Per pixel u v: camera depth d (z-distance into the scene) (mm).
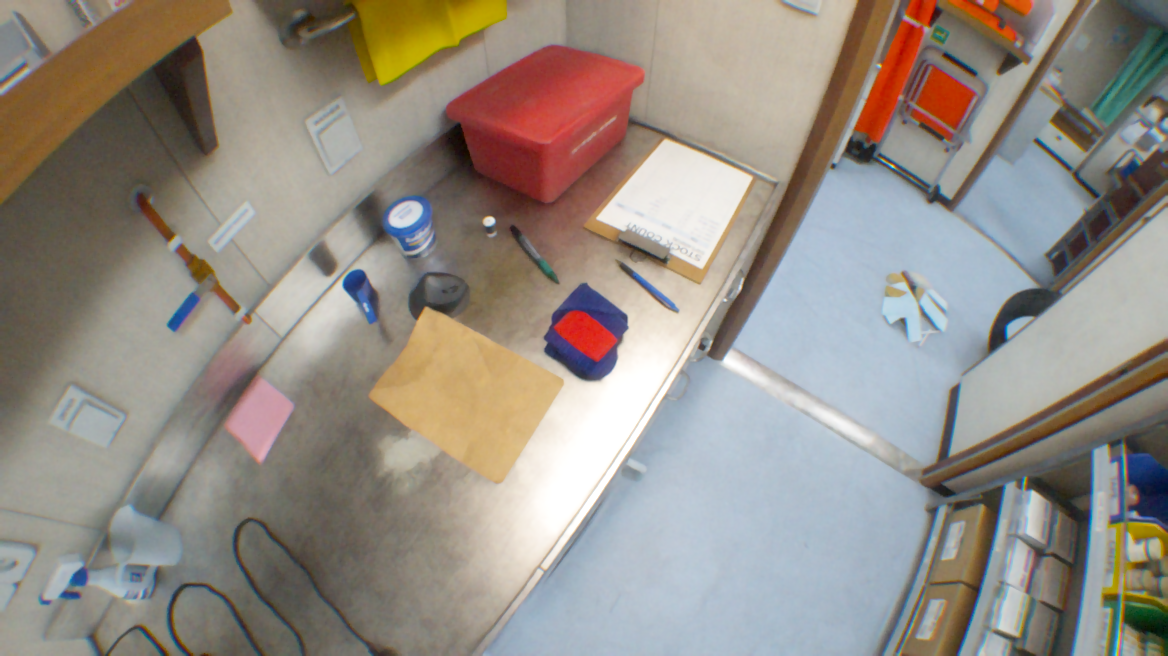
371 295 714
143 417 434
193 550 463
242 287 560
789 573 1270
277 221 571
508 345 670
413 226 681
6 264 181
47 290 238
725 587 1261
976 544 953
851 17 540
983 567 907
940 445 1466
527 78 767
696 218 798
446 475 571
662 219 794
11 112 72
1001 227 2212
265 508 521
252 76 396
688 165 873
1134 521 396
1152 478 434
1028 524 749
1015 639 626
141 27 115
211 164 411
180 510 493
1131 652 267
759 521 1372
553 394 629
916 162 2185
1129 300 578
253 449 561
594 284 726
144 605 387
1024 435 862
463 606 482
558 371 651
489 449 585
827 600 1204
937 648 796
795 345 1711
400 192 769
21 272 200
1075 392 688
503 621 465
